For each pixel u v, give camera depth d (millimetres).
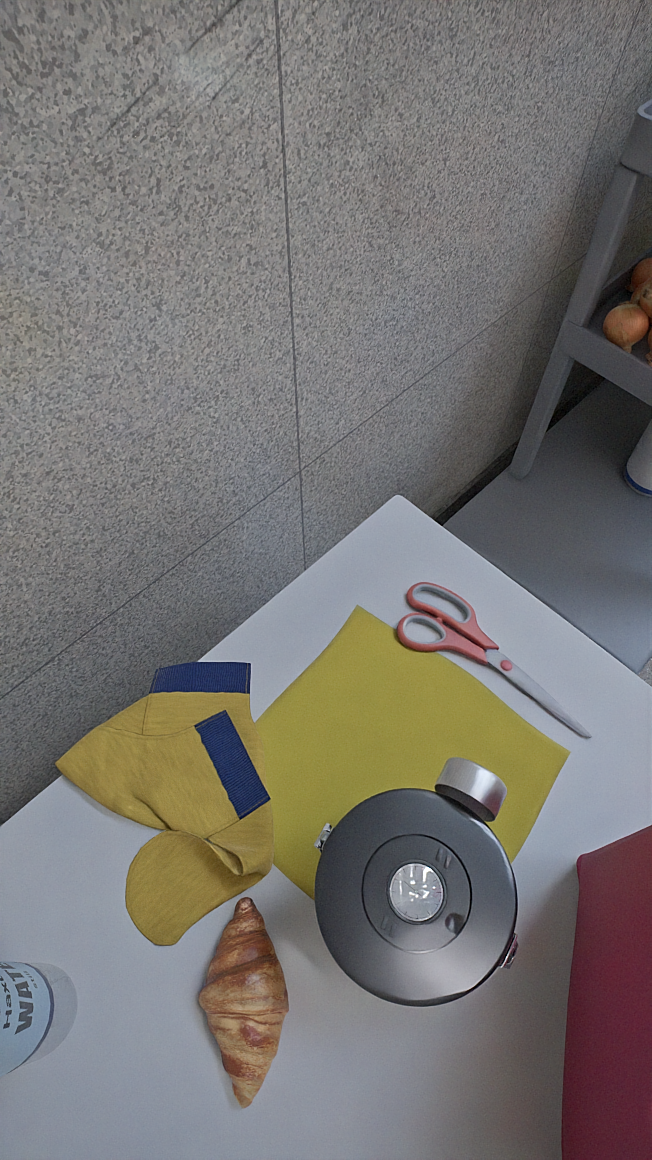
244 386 721
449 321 967
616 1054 380
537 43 708
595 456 1503
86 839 555
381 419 1005
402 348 917
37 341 507
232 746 589
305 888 534
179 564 850
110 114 434
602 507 1430
